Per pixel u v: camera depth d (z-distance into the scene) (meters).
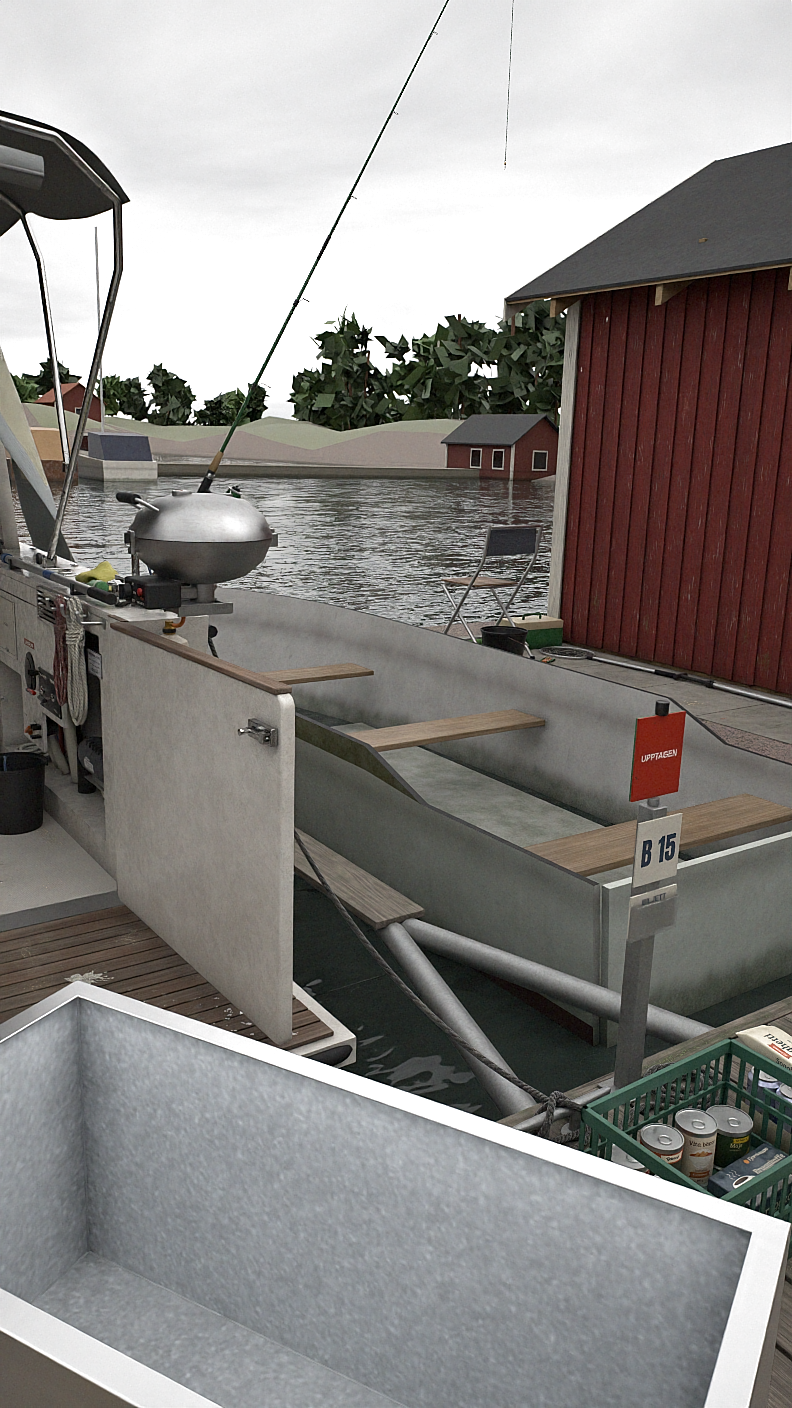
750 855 3.357
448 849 3.556
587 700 5.197
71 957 2.653
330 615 6.999
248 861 2.245
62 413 3.489
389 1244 1.334
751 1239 1.080
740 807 4.164
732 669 6.022
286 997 2.211
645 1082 1.864
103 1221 1.587
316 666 7.005
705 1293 1.139
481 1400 1.313
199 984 2.543
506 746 5.677
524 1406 1.284
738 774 4.458
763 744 4.824
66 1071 1.517
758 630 5.845
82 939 2.746
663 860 2.049
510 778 5.645
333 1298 1.397
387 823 3.849
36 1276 1.521
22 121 2.581
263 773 2.145
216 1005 2.448
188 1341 1.462
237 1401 1.374
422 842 3.678
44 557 3.793
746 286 5.674
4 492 4.363
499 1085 2.342
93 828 3.246
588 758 5.185
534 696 5.516
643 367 6.337
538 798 5.277
